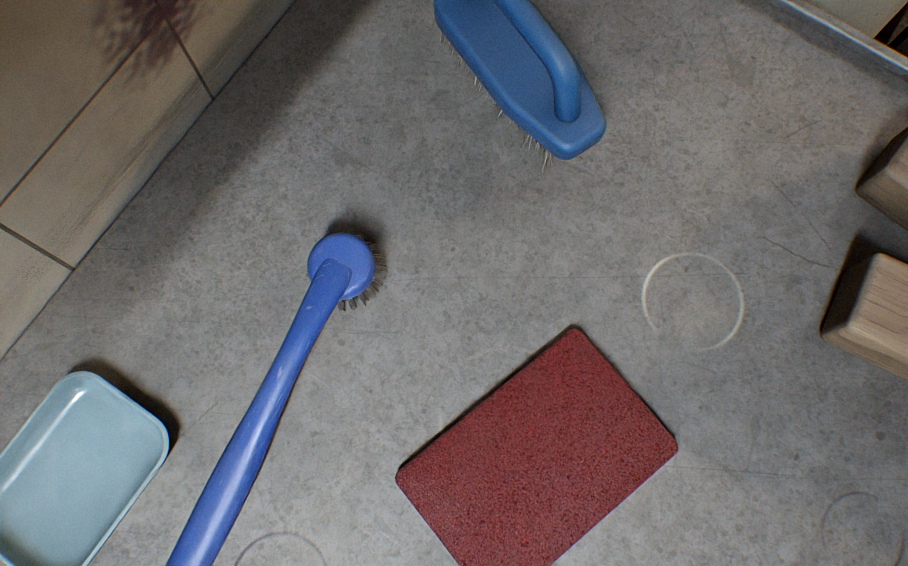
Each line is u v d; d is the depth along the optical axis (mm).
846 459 499
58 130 439
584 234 535
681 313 522
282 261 529
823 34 575
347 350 514
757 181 545
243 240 532
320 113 556
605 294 525
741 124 556
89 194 497
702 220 538
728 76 565
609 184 544
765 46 572
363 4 578
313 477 494
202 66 526
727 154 550
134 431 496
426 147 550
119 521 470
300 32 572
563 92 482
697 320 521
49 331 516
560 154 511
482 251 531
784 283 527
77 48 415
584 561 483
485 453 488
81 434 496
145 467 490
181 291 523
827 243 535
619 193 542
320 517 488
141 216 536
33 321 518
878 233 537
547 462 487
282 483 493
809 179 546
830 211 540
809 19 569
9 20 366
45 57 399
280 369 475
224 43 533
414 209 539
